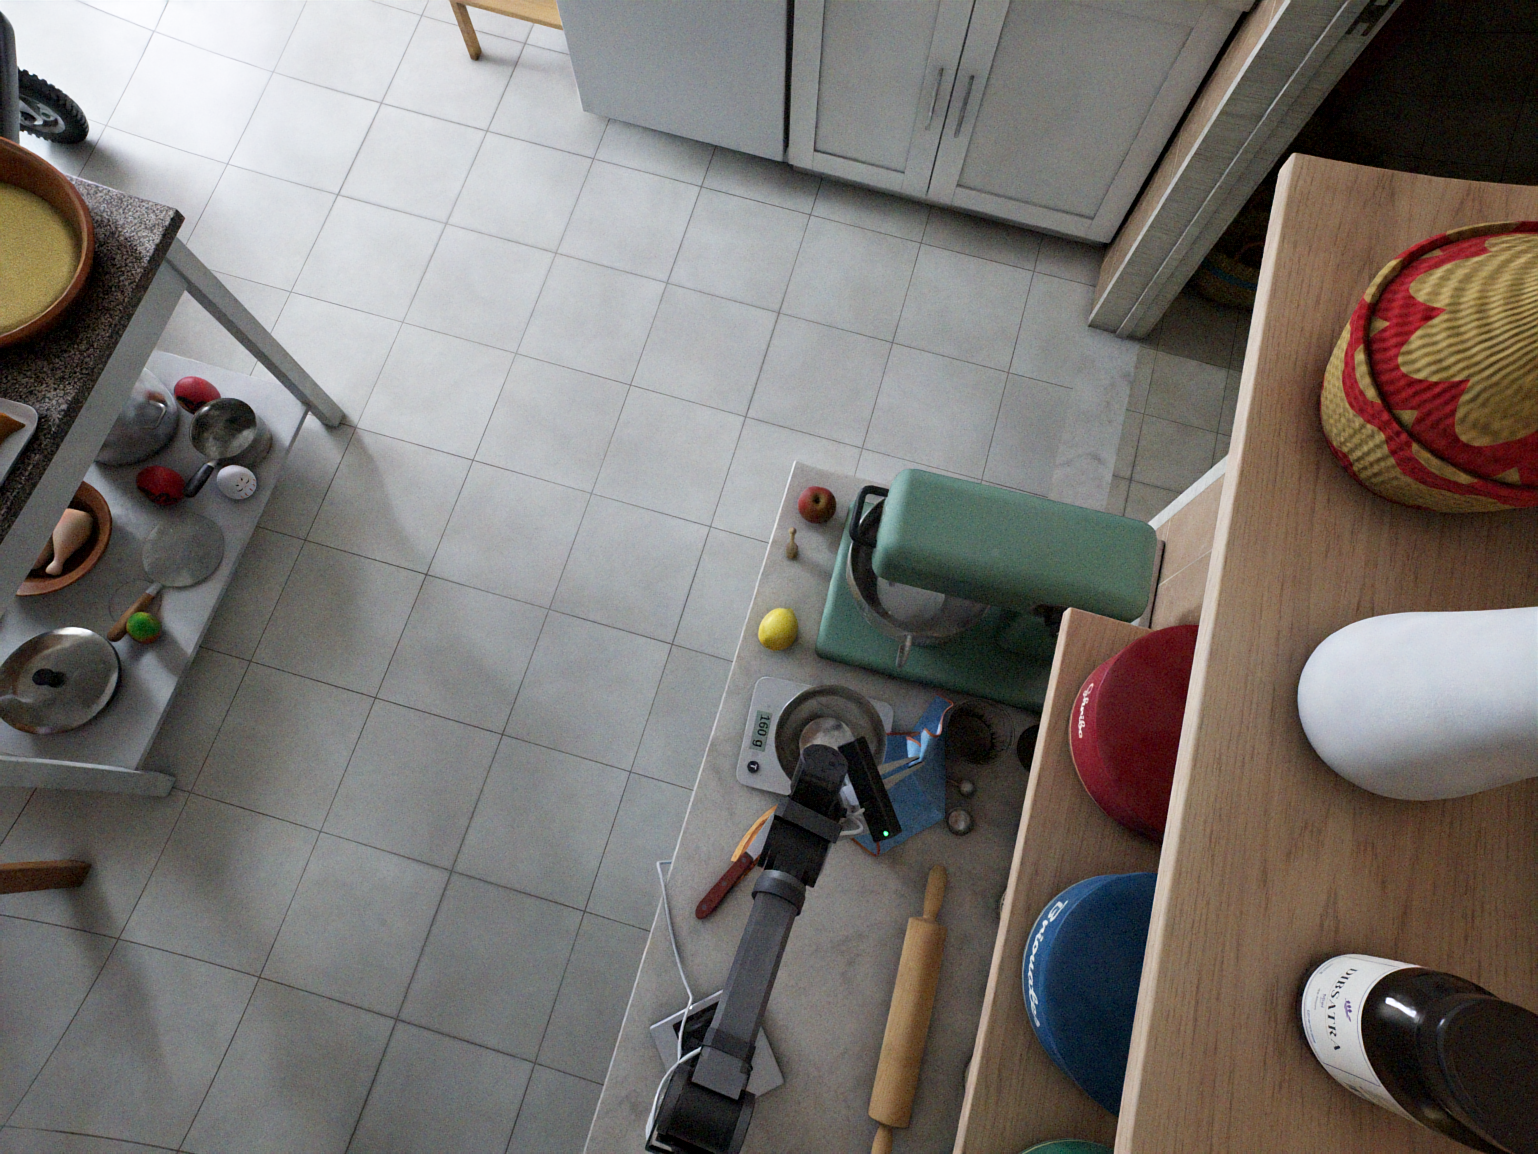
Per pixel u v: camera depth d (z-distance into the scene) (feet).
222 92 9.310
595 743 7.655
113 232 5.860
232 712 7.699
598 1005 7.134
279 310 8.690
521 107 9.321
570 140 9.224
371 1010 7.112
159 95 9.279
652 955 4.526
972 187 8.434
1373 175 2.464
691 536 8.143
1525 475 1.906
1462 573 2.178
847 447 8.383
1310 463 2.248
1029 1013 2.772
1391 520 2.211
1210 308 8.792
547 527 8.151
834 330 8.697
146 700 7.293
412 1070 7.006
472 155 9.165
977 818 4.712
